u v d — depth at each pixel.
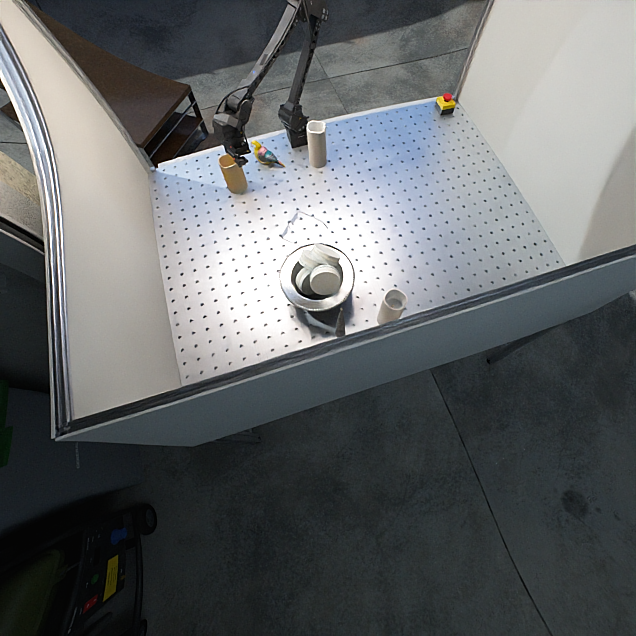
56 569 1.314
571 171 1.173
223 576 1.719
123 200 1.142
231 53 3.104
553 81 1.153
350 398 2.030
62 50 1.081
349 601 1.681
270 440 1.954
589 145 1.090
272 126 2.761
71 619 1.327
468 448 1.934
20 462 1.170
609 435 1.946
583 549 1.762
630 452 1.917
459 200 1.445
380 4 3.324
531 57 1.210
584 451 1.916
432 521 1.808
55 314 0.625
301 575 1.722
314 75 2.982
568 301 0.874
